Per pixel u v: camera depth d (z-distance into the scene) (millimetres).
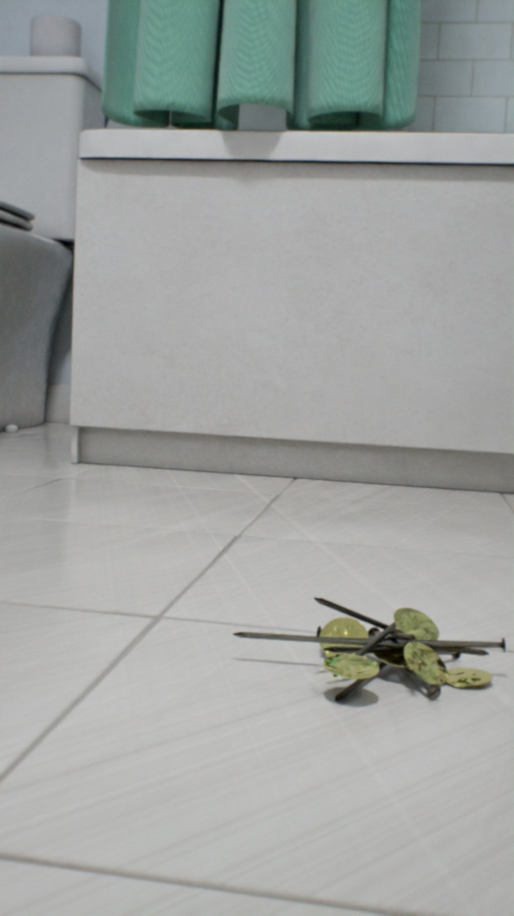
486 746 436
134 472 1357
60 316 2166
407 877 320
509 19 1939
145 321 1369
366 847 339
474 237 1280
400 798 379
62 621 603
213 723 446
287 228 1321
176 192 1342
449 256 1288
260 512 1068
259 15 1251
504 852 340
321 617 639
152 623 612
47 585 688
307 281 1324
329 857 331
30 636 568
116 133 1336
